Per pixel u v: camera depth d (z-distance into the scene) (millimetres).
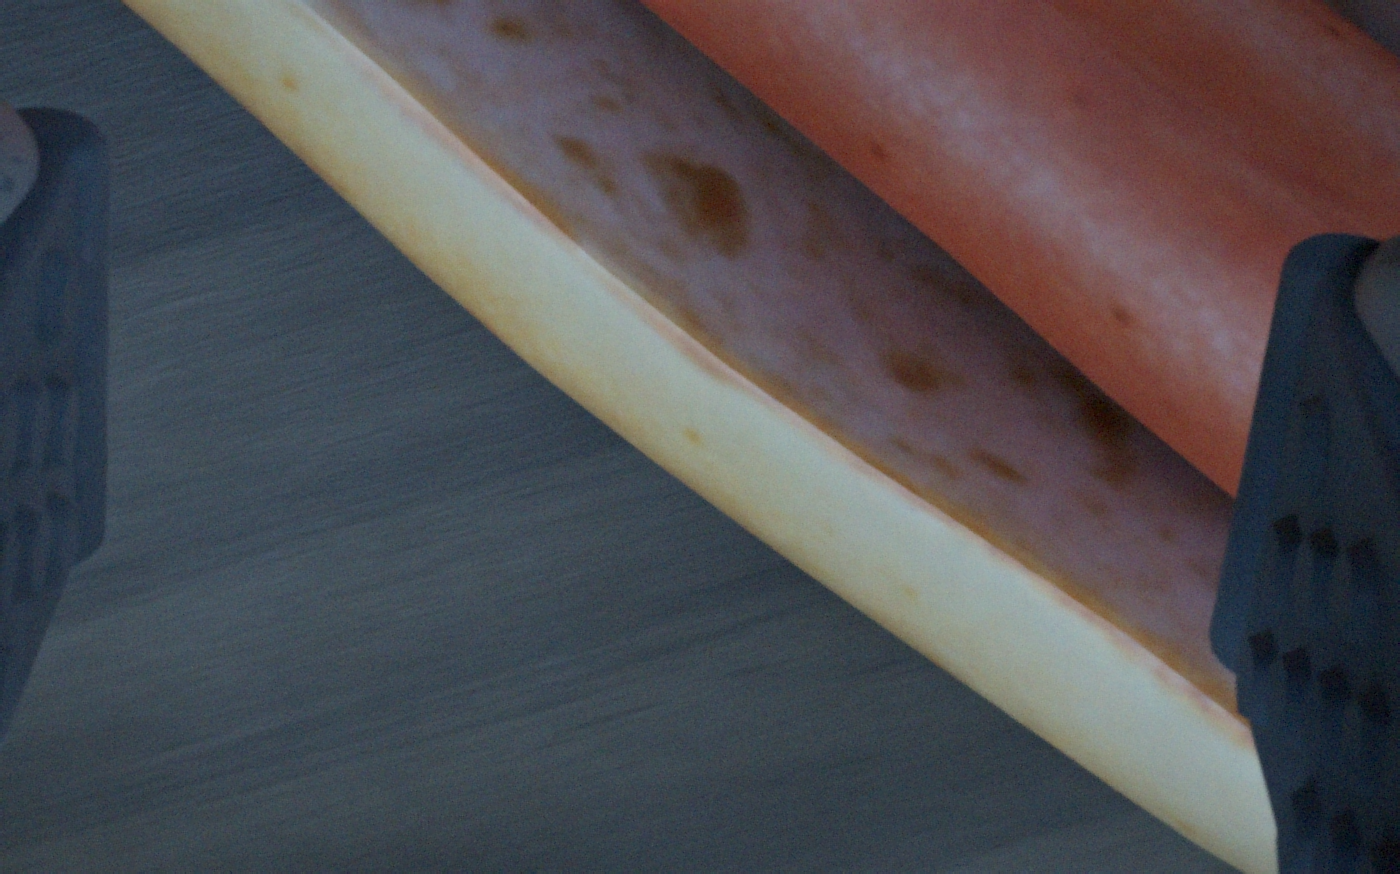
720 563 181
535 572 183
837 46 143
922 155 144
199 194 182
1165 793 150
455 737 184
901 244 160
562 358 154
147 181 182
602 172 153
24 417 97
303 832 186
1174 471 157
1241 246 140
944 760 181
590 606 183
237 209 182
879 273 158
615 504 182
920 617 152
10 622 100
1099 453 156
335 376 183
